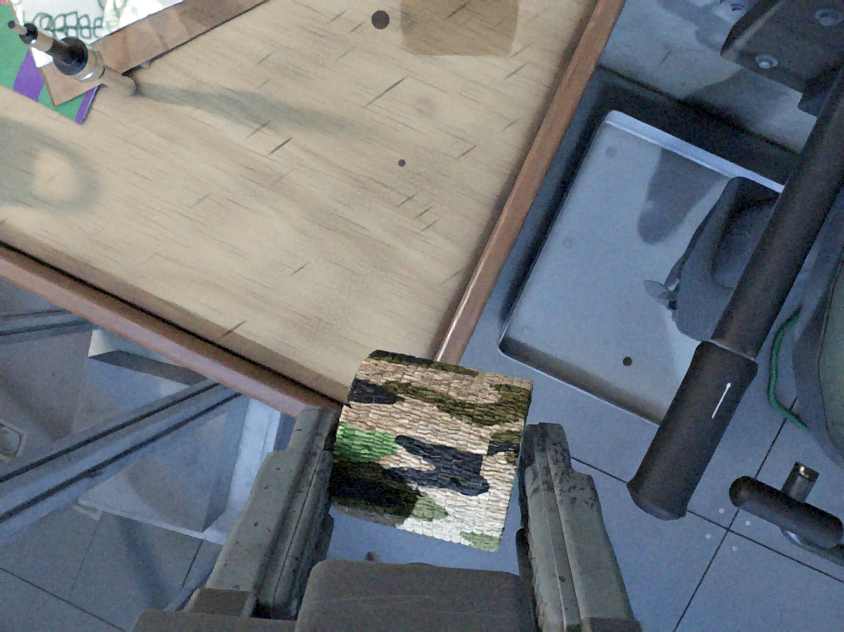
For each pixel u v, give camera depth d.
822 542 0.374
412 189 0.351
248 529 0.130
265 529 0.130
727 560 1.281
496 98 0.344
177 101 0.357
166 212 0.361
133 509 1.096
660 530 1.286
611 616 0.115
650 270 1.216
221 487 1.135
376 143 0.350
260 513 0.135
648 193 1.206
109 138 0.361
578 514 0.140
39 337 0.989
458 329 0.338
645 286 1.043
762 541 1.273
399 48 0.346
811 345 0.368
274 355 0.363
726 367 0.363
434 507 0.163
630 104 1.234
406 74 0.347
